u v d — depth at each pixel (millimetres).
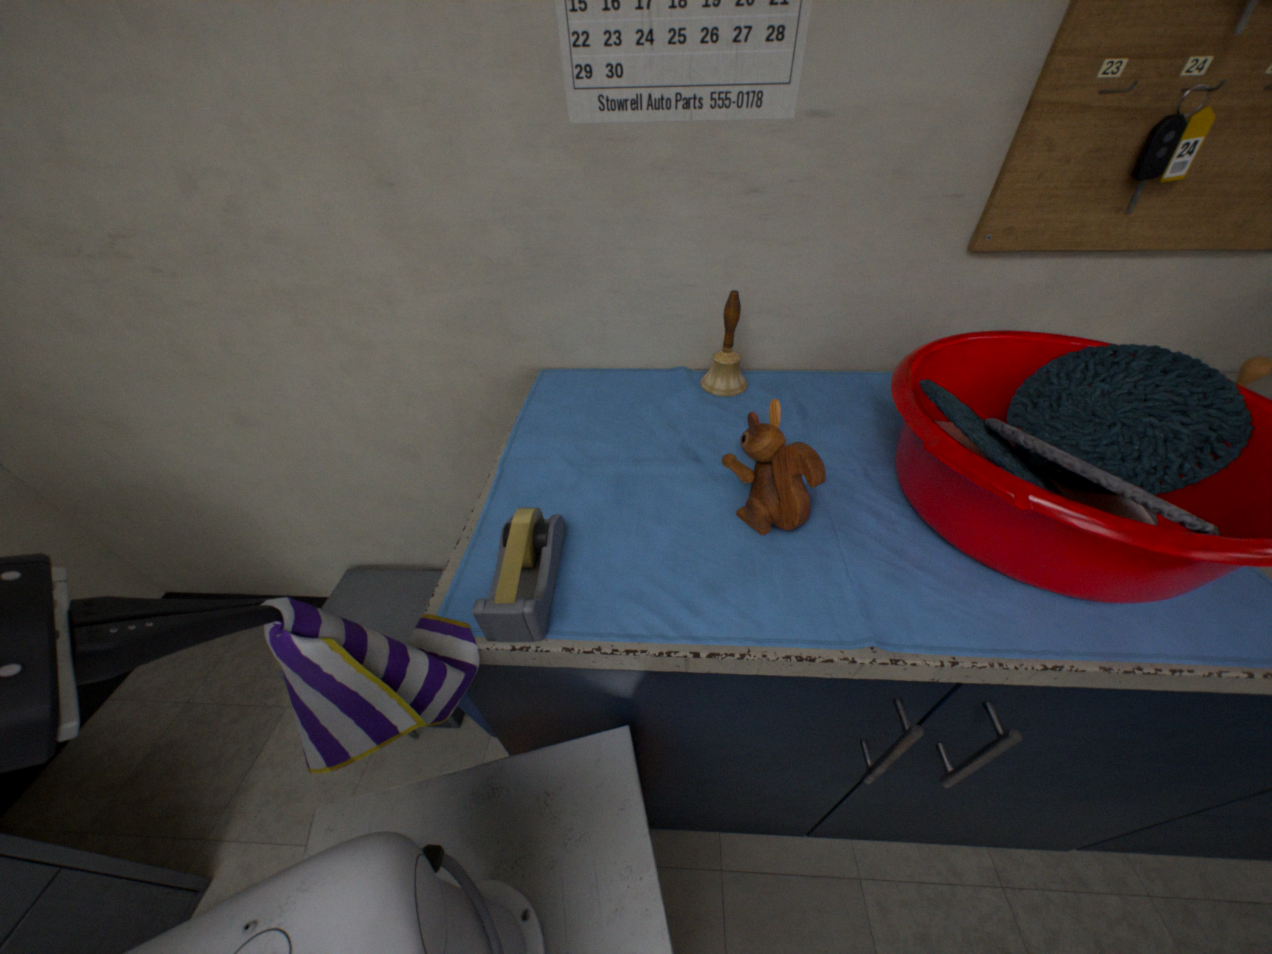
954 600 472
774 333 798
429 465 1052
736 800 815
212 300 807
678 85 582
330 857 224
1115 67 540
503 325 813
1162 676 418
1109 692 468
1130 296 729
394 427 981
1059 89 556
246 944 192
